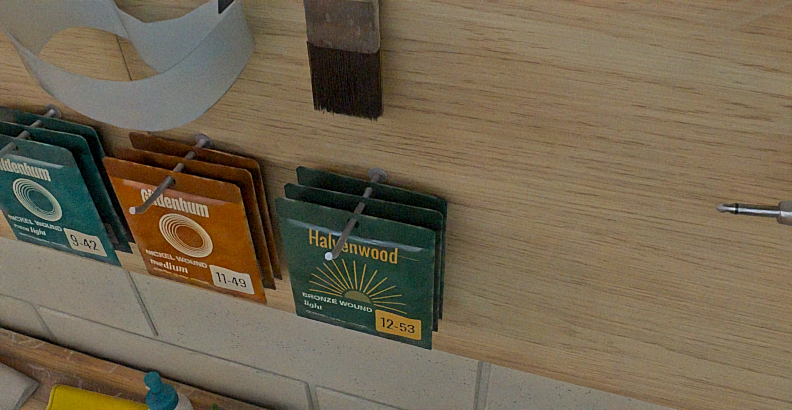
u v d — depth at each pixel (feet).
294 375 2.558
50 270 2.600
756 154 1.216
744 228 1.335
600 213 1.424
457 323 1.841
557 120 1.300
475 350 1.901
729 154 1.234
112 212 1.797
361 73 1.224
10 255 2.622
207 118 1.594
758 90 1.133
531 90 1.272
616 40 1.153
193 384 2.903
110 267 2.436
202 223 1.600
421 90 1.350
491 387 2.199
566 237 1.501
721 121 1.194
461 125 1.379
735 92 1.149
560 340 1.755
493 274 1.659
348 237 1.461
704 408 1.766
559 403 2.142
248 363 2.608
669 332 1.608
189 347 2.672
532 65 1.236
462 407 2.341
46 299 2.789
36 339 3.001
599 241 1.479
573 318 1.680
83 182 1.658
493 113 1.335
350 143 1.508
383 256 1.457
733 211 1.147
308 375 2.524
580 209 1.433
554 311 1.684
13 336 3.012
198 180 1.514
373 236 1.443
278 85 1.457
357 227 1.441
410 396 2.398
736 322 1.517
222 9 1.144
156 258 1.763
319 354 2.393
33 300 2.837
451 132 1.399
